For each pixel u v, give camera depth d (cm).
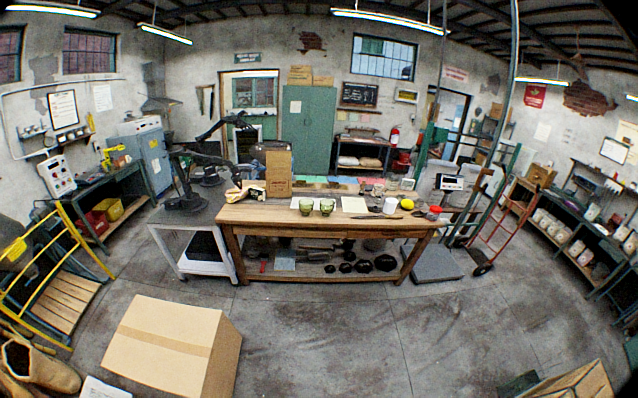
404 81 302.2
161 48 240.3
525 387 53.1
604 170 120.6
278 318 132.5
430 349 105.5
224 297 144.6
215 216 122.3
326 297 151.9
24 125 77.6
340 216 121.4
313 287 160.6
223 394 65.2
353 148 383.3
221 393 63.6
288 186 134.1
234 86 547.2
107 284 131.4
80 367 56.0
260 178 185.9
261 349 108.7
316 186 156.0
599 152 124.2
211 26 233.0
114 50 156.0
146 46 204.3
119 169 177.7
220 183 162.5
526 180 241.3
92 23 90.1
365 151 386.7
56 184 84.6
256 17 230.3
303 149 342.4
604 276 98.3
